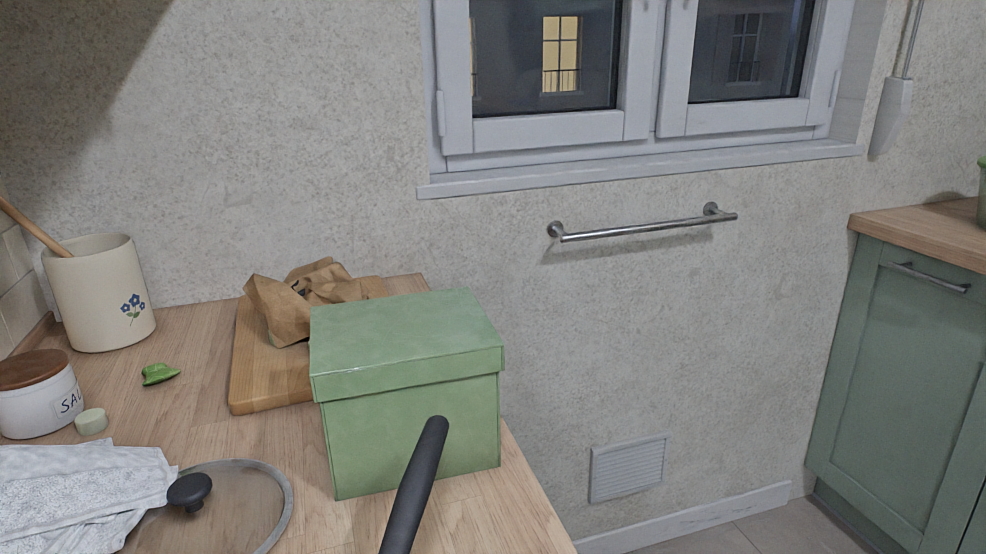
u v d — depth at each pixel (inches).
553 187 44.63
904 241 50.24
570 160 47.49
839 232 55.58
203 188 37.12
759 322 56.69
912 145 54.37
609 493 58.25
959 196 58.86
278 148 37.61
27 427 25.89
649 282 50.79
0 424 25.87
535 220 45.19
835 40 50.04
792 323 58.16
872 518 59.09
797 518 66.43
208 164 36.70
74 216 35.48
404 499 16.74
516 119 43.96
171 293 38.86
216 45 34.50
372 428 21.47
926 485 53.36
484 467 23.61
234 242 38.91
